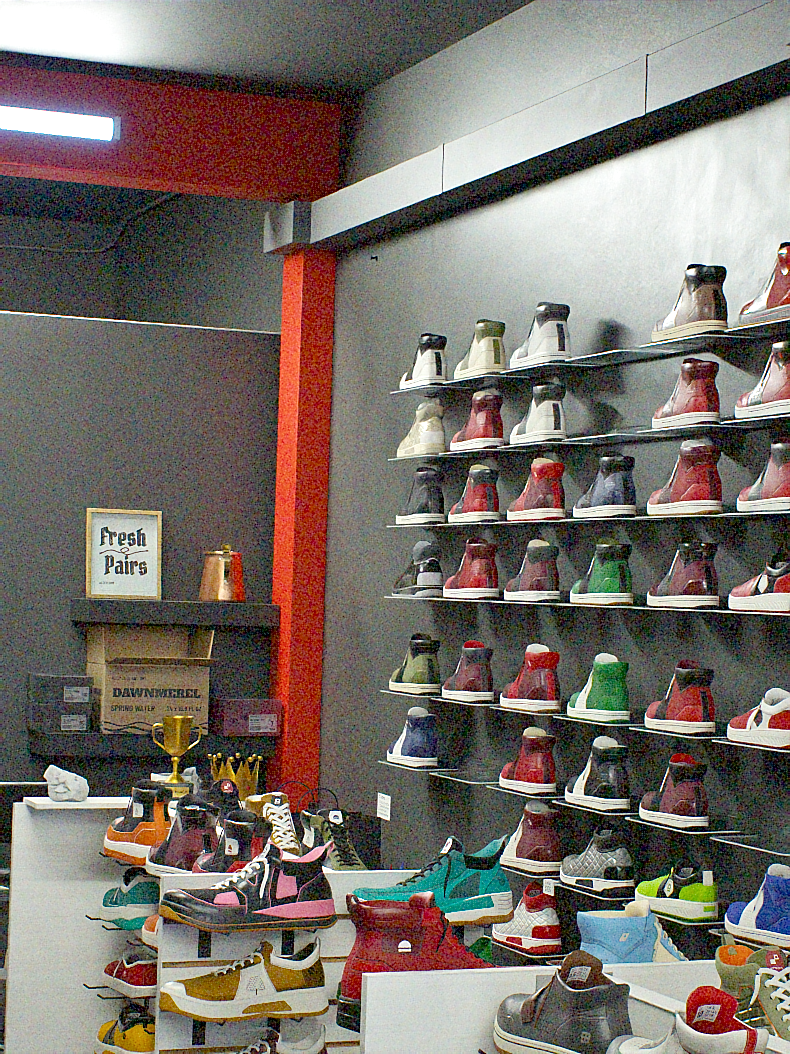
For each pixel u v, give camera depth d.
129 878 4.896
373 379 7.197
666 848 5.289
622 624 5.540
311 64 7.010
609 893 5.299
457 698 6.129
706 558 4.960
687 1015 2.519
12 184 9.338
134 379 7.661
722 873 5.045
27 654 7.511
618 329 5.624
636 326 5.534
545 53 6.089
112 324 7.634
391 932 3.034
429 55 6.841
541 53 6.113
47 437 7.545
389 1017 2.972
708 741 5.126
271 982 3.860
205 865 4.233
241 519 7.799
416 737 6.408
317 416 7.537
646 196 5.513
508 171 6.032
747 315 4.770
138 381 7.666
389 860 6.905
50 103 7.206
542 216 6.065
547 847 5.655
